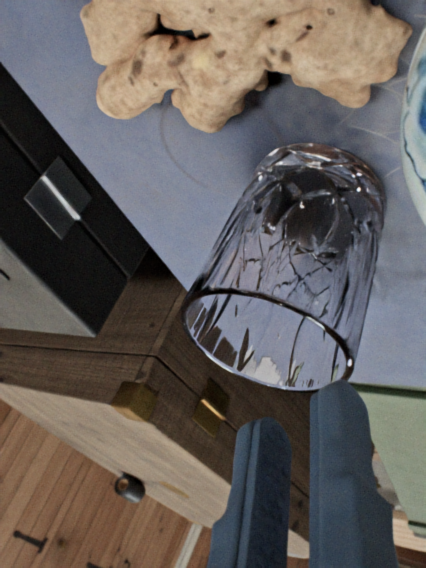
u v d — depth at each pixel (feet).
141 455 3.009
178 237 1.139
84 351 2.705
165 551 10.644
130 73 0.681
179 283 2.630
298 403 3.400
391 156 0.740
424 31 0.386
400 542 5.195
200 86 0.661
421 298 0.977
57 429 3.503
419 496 2.969
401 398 1.947
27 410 3.376
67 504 8.532
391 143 0.721
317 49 0.558
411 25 0.569
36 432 8.068
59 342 2.908
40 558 8.010
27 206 1.789
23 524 7.777
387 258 0.926
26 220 1.787
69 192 1.940
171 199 1.037
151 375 2.317
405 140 0.421
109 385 2.385
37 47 0.827
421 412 1.977
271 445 0.492
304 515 3.440
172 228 1.120
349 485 0.359
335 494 0.361
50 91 0.907
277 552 0.411
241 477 0.455
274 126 0.784
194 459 2.541
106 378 2.434
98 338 2.707
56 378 2.676
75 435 3.390
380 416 2.240
